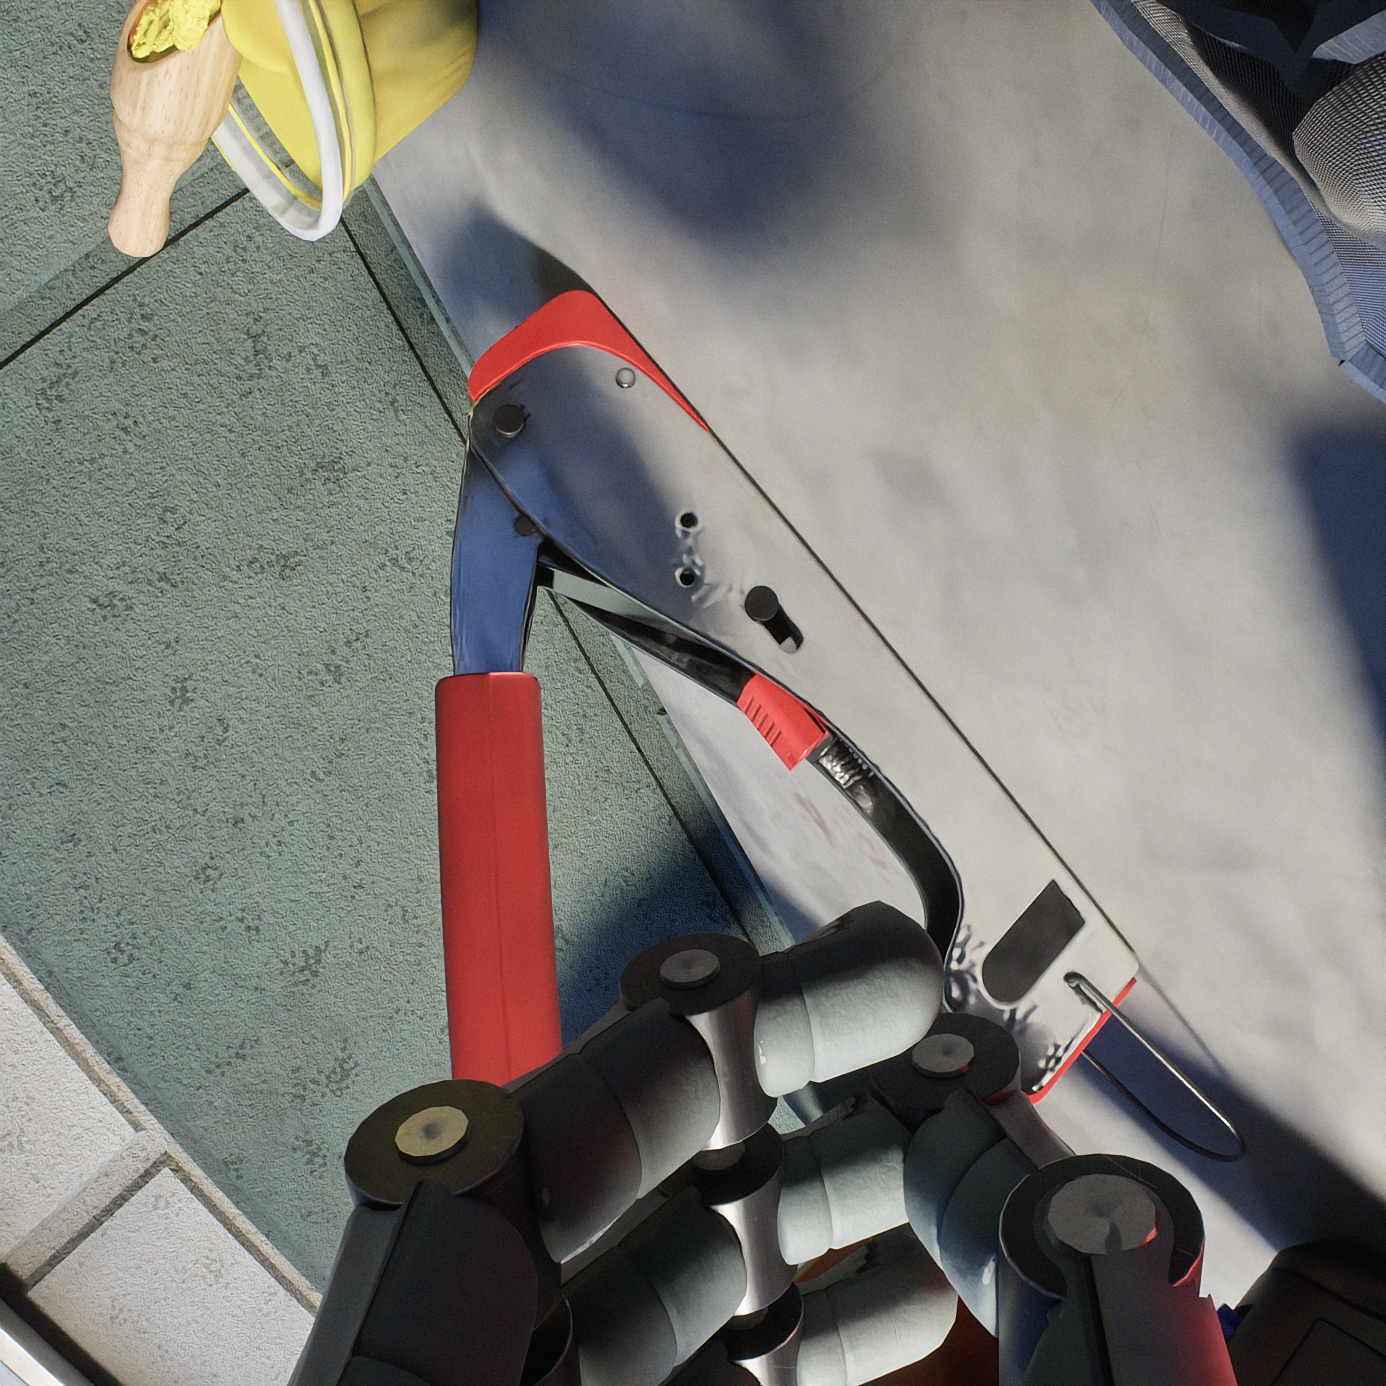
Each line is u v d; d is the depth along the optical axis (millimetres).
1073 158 127
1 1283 332
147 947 346
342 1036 385
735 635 232
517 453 236
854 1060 102
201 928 355
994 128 134
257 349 341
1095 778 204
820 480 222
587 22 189
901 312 172
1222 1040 218
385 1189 77
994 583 195
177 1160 362
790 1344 109
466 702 220
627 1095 89
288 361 346
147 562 332
